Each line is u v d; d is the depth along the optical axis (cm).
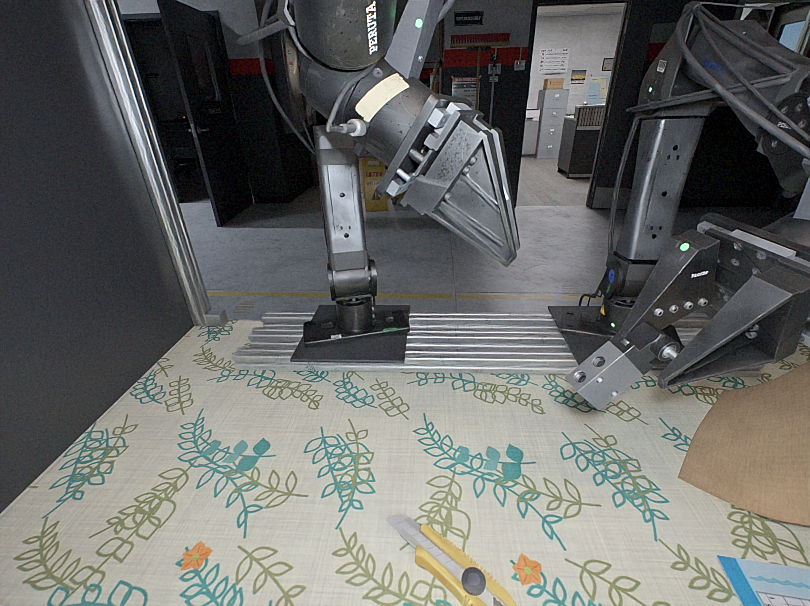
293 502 44.7
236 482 47.3
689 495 44.5
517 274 304.2
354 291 62.6
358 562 38.8
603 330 66.6
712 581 36.7
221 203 436.6
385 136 26.9
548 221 428.0
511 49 404.6
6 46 44.6
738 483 44.9
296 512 43.7
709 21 38.6
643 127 54.2
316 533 41.5
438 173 26.3
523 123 435.9
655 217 55.3
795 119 30.2
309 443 52.4
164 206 68.1
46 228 49.4
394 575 37.7
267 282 300.9
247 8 427.3
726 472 46.4
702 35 42.3
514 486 46.0
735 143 432.7
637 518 42.2
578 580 37.0
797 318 24.7
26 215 46.9
